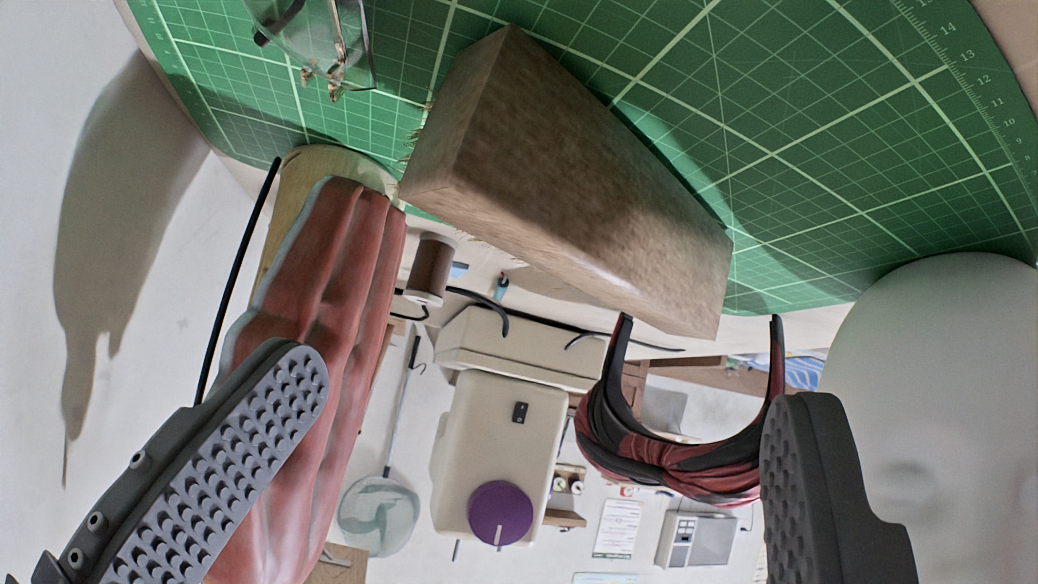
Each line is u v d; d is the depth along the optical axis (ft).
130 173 0.497
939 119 0.276
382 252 0.641
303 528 0.491
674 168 0.482
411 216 0.868
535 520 1.561
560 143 0.344
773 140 0.386
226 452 0.227
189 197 0.700
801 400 0.210
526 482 1.577
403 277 1.491
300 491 0.478
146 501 0.171
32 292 0.325
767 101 0.338
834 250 0.567
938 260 0.450
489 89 0.293
